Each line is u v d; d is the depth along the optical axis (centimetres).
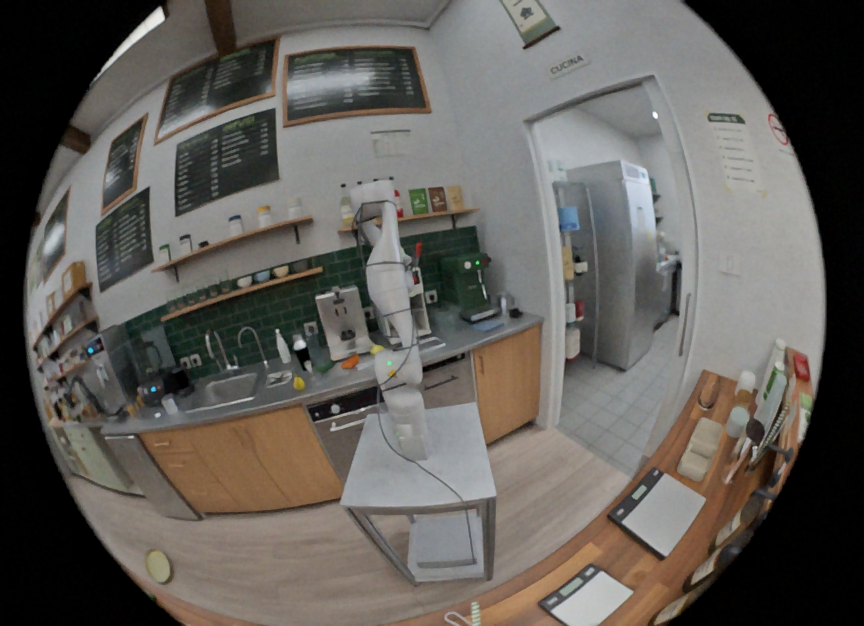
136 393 100.4
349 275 176.3
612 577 18.7
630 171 166.8
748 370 38.0
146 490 71.0
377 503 53.8
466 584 74.9
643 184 178.6
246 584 56.6
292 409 116.8
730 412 35.8
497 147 151.5
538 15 65.9
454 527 95.2
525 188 143.2
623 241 186.4
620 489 101.2
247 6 51.2
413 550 91.2
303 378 132.2
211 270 138.9
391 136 166.6
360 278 179.4
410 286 86.4
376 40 140.2
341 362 146.5
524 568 76.6
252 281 152.2
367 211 63.0
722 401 42.4
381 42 142.3
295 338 136.5
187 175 115.2
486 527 55.7
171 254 123.0
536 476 137.9
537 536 94.6
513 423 174.2
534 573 28.3
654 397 162.1
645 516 27.6
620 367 215.5
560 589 21.3
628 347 203.6
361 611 58.8
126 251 100.6
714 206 46.3
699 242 58.2
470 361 150.2
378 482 61.1
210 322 143.7
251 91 117.4
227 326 149.4
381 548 61.3
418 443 66.0
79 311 72.4
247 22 71.7
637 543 23.3
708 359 60.1
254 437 110.6
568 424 175.3
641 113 190.5
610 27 40.0
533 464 148.7
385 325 158.9
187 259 123.3
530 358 167.1
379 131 162.7
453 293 184.1
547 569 28.2
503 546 94.6
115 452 59.3
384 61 147.6
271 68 116.8
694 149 44.6
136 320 114.1
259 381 132.7
